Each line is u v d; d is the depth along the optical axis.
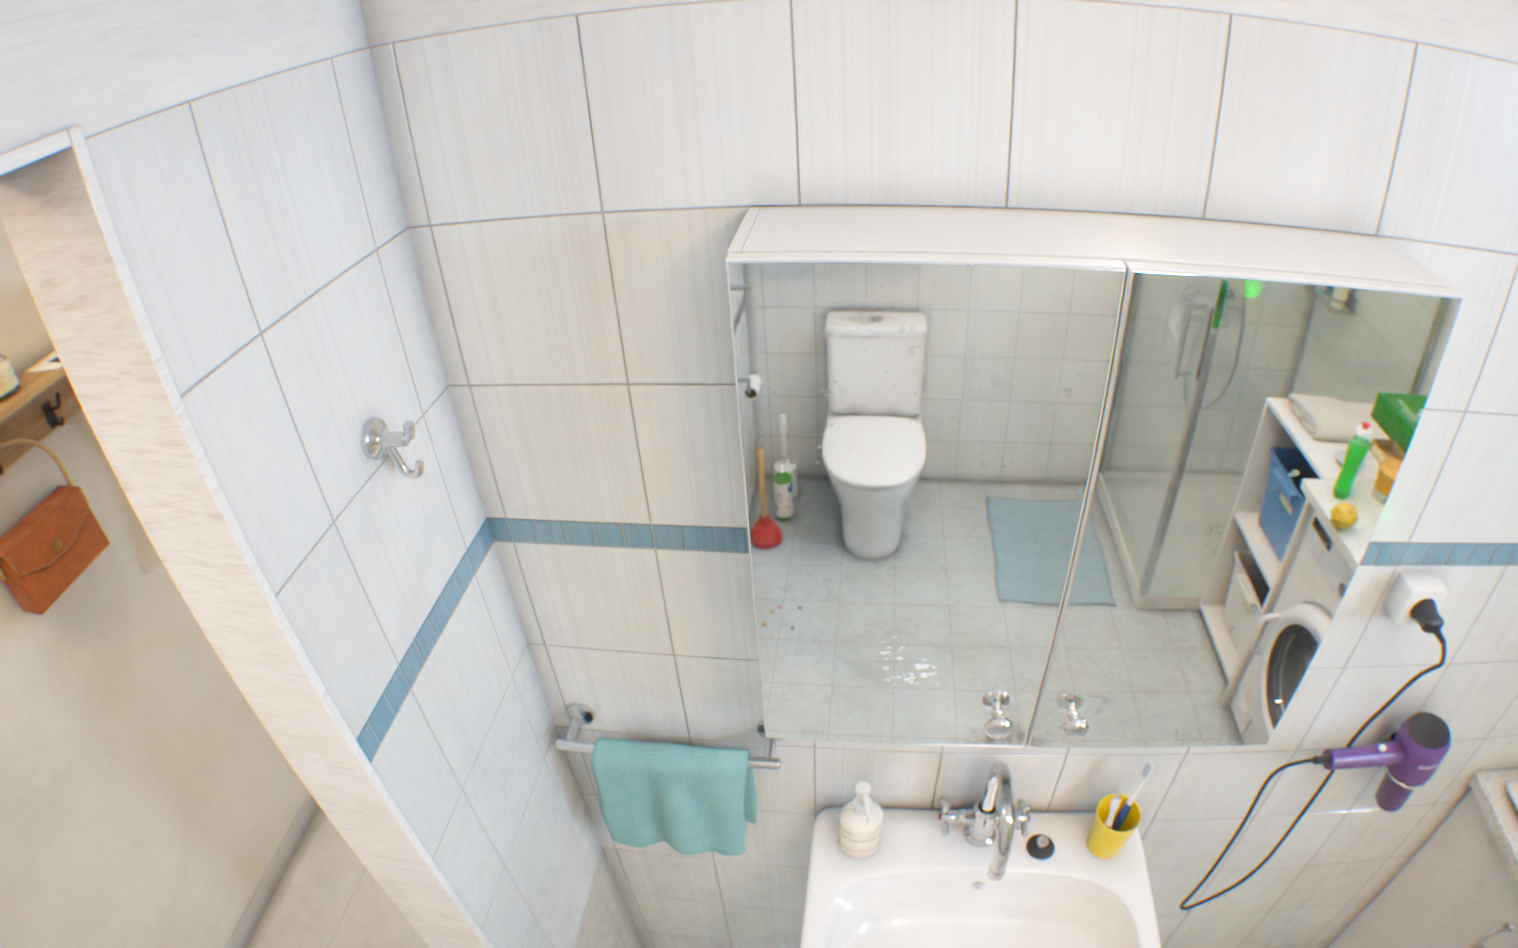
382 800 0.796
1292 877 1.367
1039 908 1.237
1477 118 0.594
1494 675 0.997
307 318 0.675
